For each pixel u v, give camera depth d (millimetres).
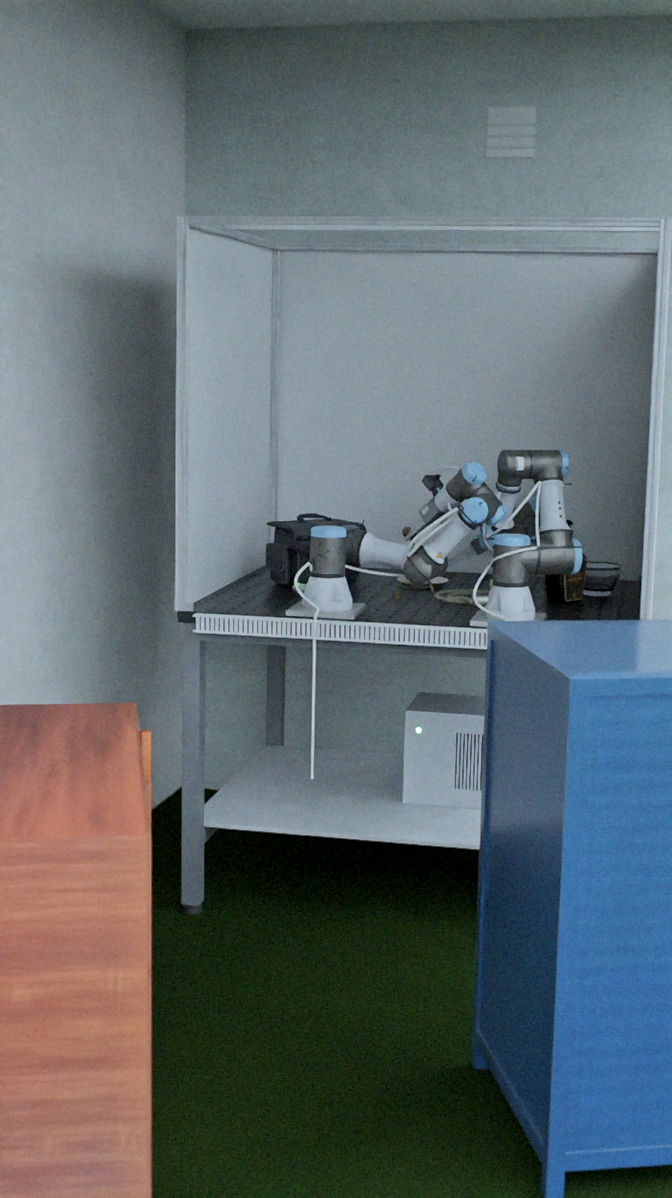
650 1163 2786
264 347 4744
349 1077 3230
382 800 4389
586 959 2707
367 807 4318
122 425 4633
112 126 4426
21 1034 2378
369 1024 3488
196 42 4954
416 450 4803
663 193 4684
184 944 3934
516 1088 2976
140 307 4718
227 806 4300
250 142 4960
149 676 4978
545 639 2967
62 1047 2392
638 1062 2755
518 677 2952
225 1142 2953
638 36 4634
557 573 3937
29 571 4065
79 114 4202
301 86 4895
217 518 4335
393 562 4055
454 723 4300
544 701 2784
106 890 2363
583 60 4682
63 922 2361
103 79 4344
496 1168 2878
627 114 4675
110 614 4627
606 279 4613
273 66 4907
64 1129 2413
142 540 4848
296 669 5183
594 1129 2762
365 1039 3411
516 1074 2976
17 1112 2397
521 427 4728
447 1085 3203
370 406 4811
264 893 4316
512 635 3002
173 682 5203
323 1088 3179
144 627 4909
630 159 4692
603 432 4681
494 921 3135
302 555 4403
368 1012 3551
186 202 5039
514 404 4722
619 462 4685
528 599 3910
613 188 4716
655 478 3725
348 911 4191
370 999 3623
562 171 4744
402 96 4826
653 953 2726
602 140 4703
